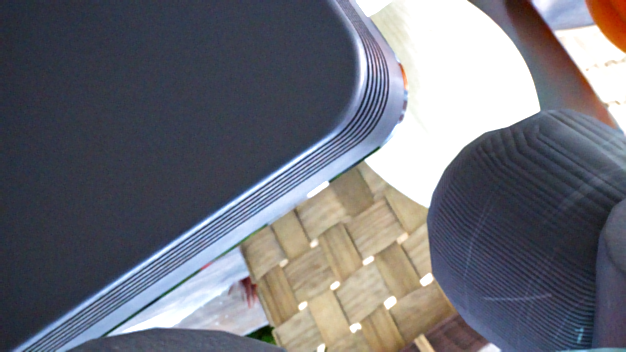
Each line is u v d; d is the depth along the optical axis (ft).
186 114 0.471
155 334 0.379
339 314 2.945
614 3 2.020
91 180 0.475
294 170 0.486
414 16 1.778
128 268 0.473
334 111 0.465
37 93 0.479
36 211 0.478
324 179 0.544
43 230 0.477
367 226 2.919
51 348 0.522
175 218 0.471
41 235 0.478
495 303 0.545
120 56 0.475
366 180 2.929
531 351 0.538
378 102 0.499
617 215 0.516
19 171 0.479
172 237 0.471
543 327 0.528
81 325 0.512
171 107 0.472
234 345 0.376
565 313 0.520
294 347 2.974
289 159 0.467
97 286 0.475
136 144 0.474
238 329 14.985
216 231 0.506
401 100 0.544
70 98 0.477
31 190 0.478
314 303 2.966
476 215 0.551
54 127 0.478
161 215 0.472
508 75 1.781
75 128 0.477
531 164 0.549
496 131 0.572
